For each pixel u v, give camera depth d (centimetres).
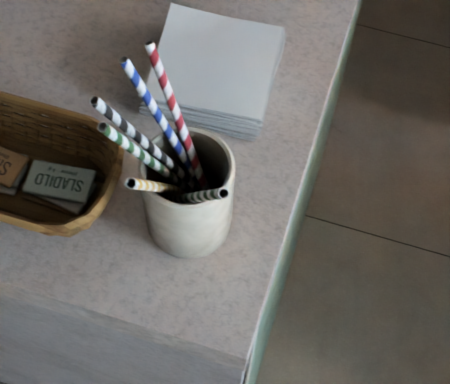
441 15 203.1
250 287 67.1
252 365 100.3
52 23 81.6
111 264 67.9
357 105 187.6
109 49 80.0
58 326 94.0
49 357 111.0
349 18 83.0
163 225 63.2
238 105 72.4
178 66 74.5
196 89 73.2
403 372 154.7
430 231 170.9
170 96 59.9
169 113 73.8
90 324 88.6
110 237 69.2
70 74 78.3
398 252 168.1
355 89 190.1
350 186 176.1
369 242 169.1
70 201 69.2
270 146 74.5
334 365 155.1
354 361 155.6
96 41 80.5
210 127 74.0
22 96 76.8
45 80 77.8
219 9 83.2
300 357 155.7
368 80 191.6
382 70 193.3
